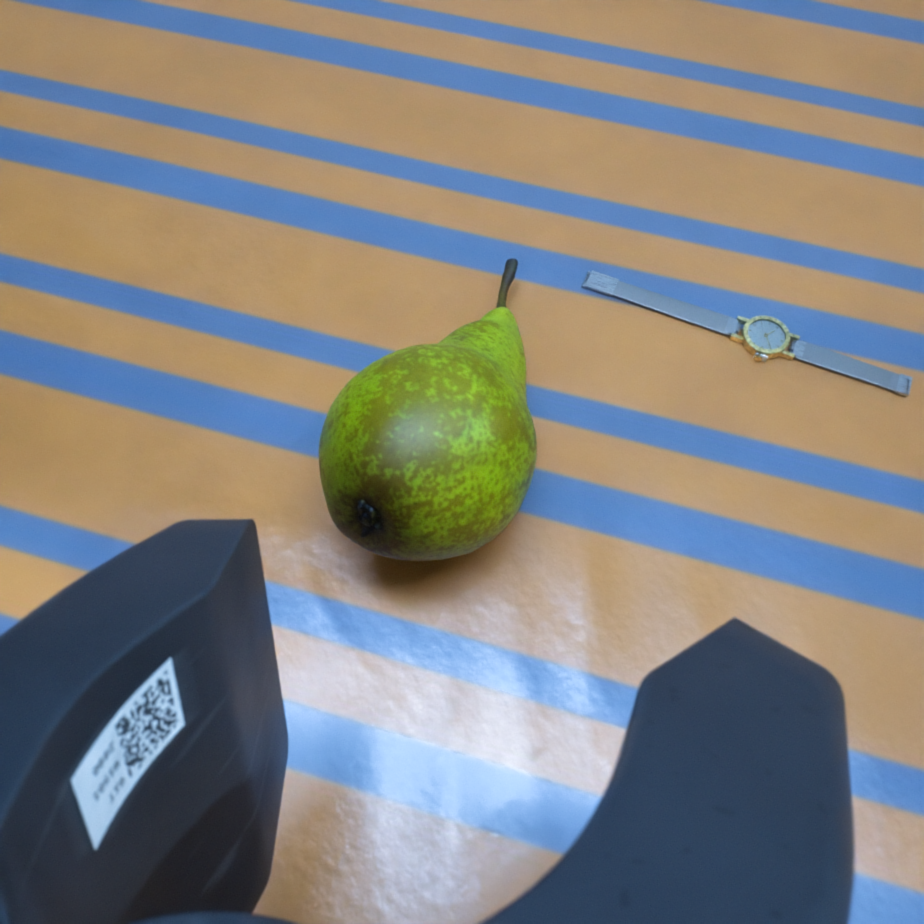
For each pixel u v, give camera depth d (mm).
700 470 255
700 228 301
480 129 324
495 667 226
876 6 362
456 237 298
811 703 103
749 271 291
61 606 112
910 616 234
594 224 301
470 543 208
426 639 229
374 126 324
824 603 235
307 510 247
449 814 209
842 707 106
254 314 281
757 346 272
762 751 94
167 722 113
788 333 275
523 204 306
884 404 266
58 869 92
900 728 219
